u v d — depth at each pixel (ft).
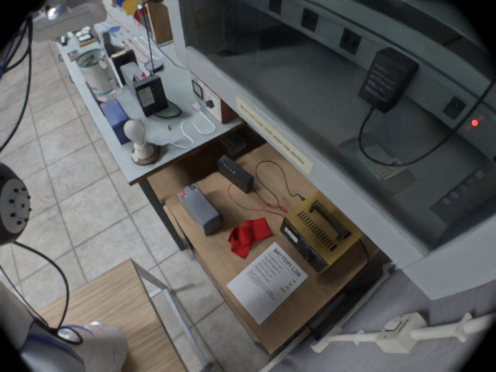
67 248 4.673
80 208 5.166
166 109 3.159
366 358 1.607
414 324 1.319
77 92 7.339
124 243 4.792
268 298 2.342
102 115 3.085
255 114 1.204
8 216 0.798
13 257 4.484
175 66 3.702
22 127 6.500
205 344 3.910
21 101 7.164
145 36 4.251
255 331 2.185
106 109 2.697
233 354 3.843
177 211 2.814
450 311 1.244
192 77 2.981
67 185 5.471
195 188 2.641
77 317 2.332
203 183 3.030
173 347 2.252
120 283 2.549
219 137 2.981
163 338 2.287
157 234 4.919
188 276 4.501
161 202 3.266
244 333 4.022
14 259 4.464
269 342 2.137
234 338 3.975
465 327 0.907
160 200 3.282
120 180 5.587
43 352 1.155
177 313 3.768
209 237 2.658
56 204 5.194
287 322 2.232
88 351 1.644
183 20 1.317
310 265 2.489
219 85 1.352
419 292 1.871
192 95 3.323
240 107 1.288
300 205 2.446
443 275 0.747
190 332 3.658
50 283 4.282
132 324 2.338
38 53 8.885
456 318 1.131
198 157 3.695
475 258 0.617
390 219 0.861
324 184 1.049
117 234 4.886
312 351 2.832
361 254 2.600
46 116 6.741
